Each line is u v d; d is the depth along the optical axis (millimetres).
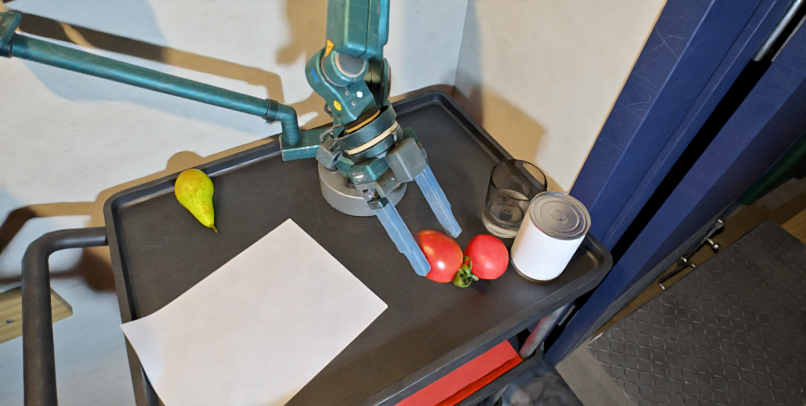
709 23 485
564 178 754
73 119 611
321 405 521
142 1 554
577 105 673
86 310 873
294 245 668
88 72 500
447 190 751
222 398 522
